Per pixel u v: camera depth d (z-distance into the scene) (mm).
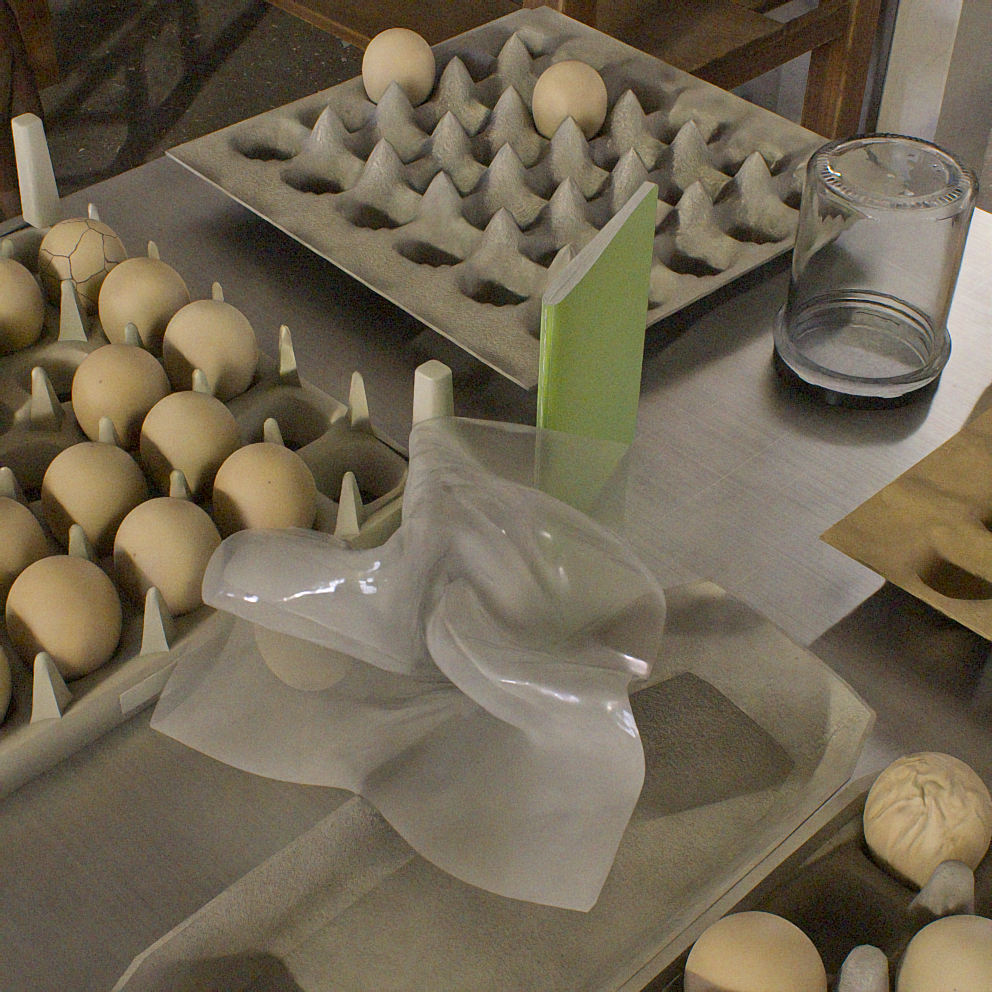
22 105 2741
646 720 660
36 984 587
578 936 594
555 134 977
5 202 2407
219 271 925
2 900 613
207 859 628
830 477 803
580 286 672
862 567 756
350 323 891
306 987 567
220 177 960
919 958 543
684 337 887
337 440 781
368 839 589
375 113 1007
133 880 620
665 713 664
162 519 678
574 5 1914
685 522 777
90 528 706
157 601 664
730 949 536
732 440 823
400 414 833
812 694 652
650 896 609
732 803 640
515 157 945
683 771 647
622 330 748
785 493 794
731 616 667
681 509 783
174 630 682
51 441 776
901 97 2501
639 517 778
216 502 713
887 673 707
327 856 576
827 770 630
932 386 848
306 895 576
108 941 600
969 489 762
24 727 646
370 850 592
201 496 746
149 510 682
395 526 751
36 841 633
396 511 746
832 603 738
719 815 636
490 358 833
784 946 536
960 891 564
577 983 581
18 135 883
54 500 705
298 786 655
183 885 619
